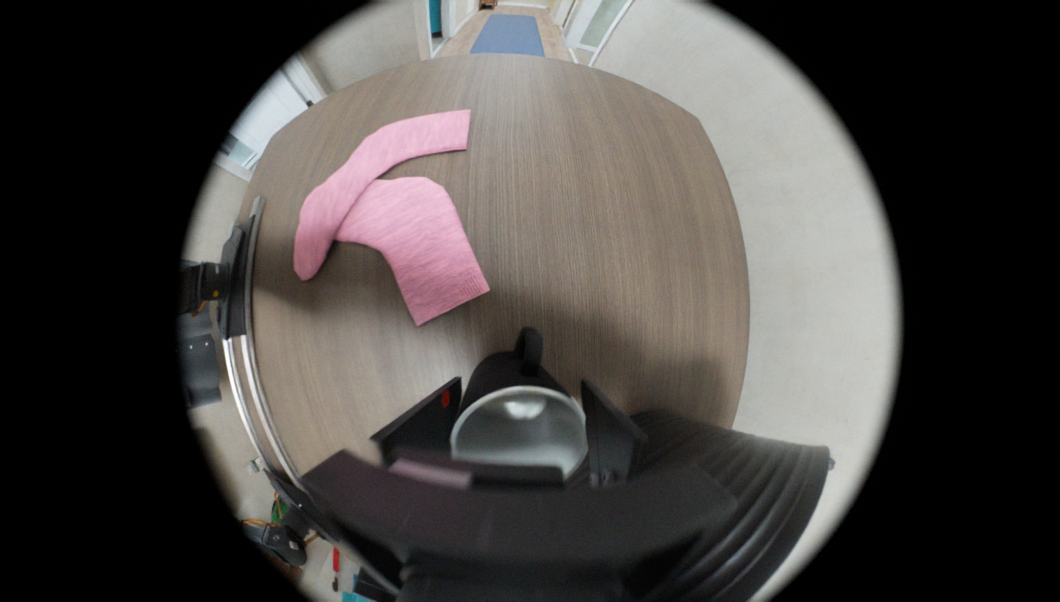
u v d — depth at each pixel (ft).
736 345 0.920
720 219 0.837
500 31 2.125
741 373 0.970
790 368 0.757
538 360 0.369
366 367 0.532
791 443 0.194
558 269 0.647
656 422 0.595
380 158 0.454
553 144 0.612
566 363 0.673
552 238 0.637
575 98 0.612
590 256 0.668
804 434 0.478
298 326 0.445
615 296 0.696
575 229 0.651
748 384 1.158
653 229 0.720
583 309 0.673
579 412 0.351
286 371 0.424
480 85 0.514
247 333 0.300
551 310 0.651
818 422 0.381
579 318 0.672
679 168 0.753
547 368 0.661
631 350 0.725
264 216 0.300
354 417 0.521
